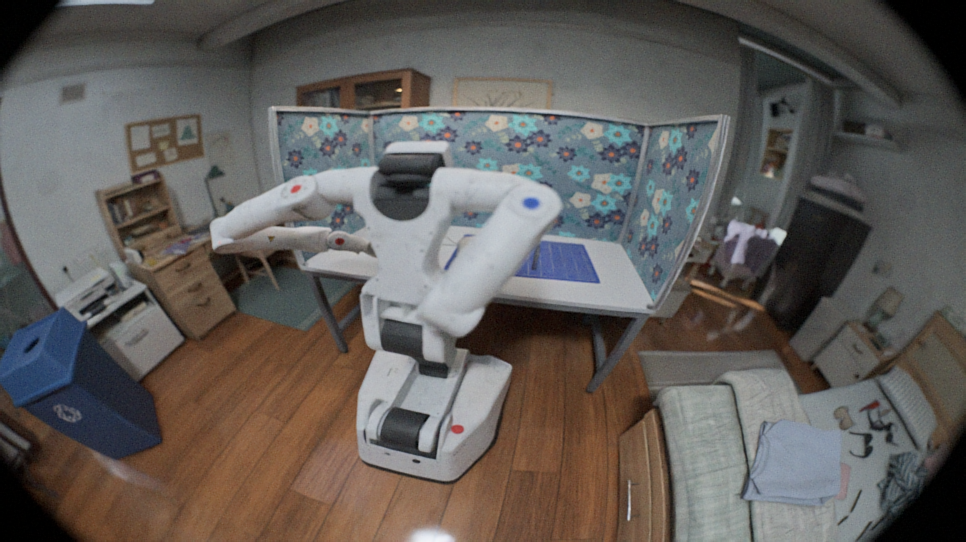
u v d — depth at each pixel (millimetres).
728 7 489
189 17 547
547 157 1316
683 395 683
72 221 672
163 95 975
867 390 428
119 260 1088
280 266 2475
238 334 1544
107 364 618
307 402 1154
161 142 1174
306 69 1597
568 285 1064
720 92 1214
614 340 1689
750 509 230
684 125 756
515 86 1540
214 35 897
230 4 617
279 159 864
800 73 987
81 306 637
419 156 511
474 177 493
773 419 459
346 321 1505
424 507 705
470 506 720
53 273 559
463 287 449
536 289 1033
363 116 1284
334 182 535
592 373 1431
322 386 1269
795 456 292
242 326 1625
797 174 1484
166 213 1374
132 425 520
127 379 725
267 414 1032
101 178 811
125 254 1033
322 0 840
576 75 1422
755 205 2502
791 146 1367
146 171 1152
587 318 1800
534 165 1355
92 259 863
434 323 478
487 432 883
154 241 1256
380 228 558
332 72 1610
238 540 326
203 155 1599
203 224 1683
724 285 2292
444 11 1225
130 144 930
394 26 1333
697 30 943
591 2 1014
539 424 1128
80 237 754
